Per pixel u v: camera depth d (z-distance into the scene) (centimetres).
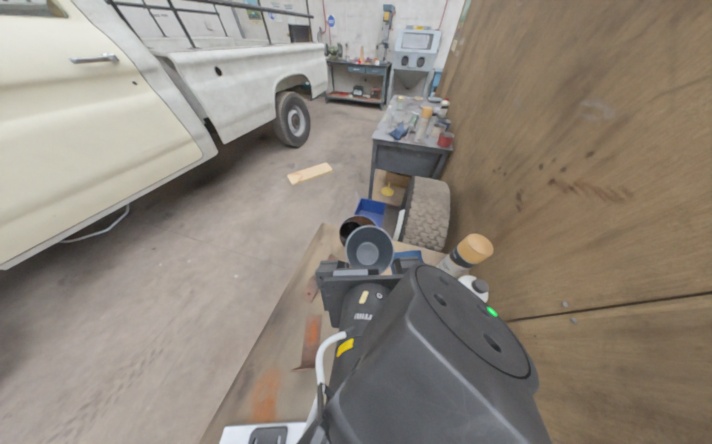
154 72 101.3
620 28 31.2
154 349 98.3
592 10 37.5
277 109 214.0
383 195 172.1
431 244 76.6
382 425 5.6
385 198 169.1
